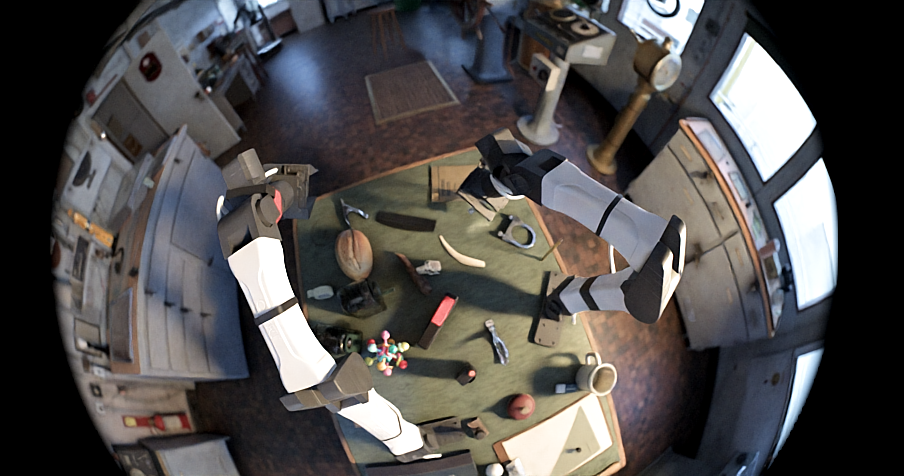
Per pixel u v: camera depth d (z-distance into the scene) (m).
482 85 2.246
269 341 0.231
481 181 0.516
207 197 1.306
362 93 2.280
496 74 2.241
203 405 1.143
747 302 0.638
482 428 0.507
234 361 1.163
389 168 1.866
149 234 0.673
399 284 0.666
